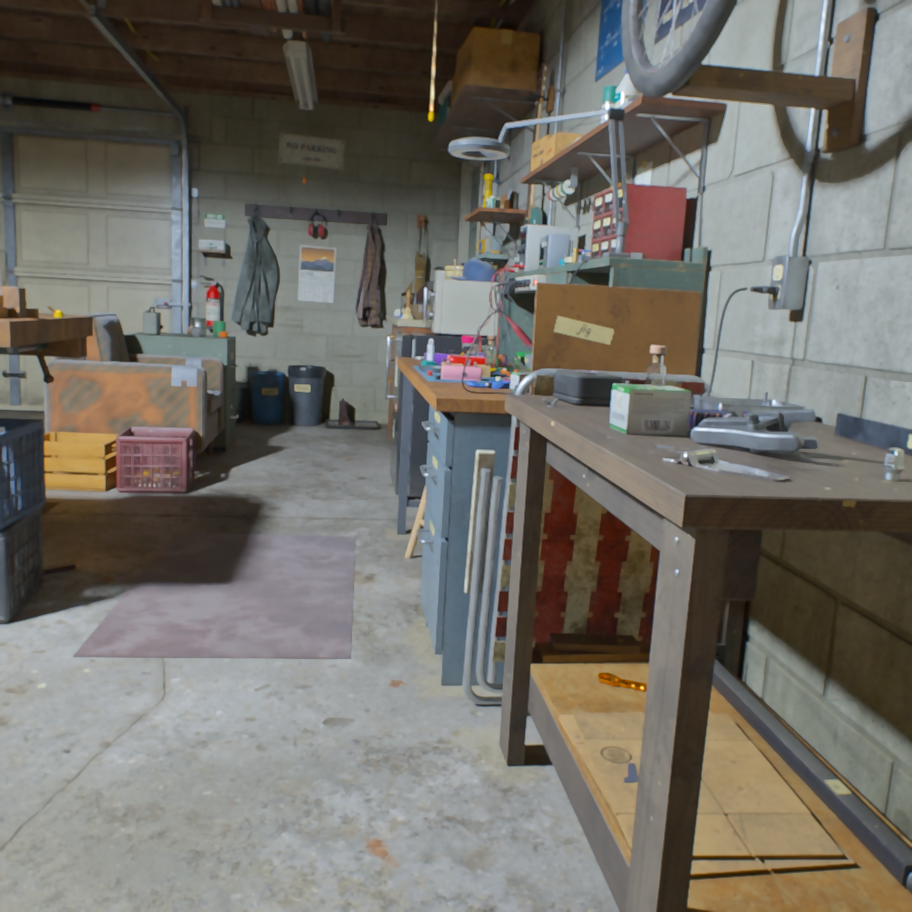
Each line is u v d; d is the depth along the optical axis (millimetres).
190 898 1352
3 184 6133
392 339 4733
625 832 1180
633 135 2318
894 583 1345
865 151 1456
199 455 5078
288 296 6589
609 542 1909
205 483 4333
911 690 1297
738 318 1902
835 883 1115
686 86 1429
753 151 1856
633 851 1038
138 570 2926
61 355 2905
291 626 2491
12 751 1749
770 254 1770
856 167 1480
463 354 2878
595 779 1324
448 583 2114
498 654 1962
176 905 1335
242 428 6210
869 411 1421
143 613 2530
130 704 1975
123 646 2288
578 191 3213
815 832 1199
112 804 1588
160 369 4309
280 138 6377
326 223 6532
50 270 6275
